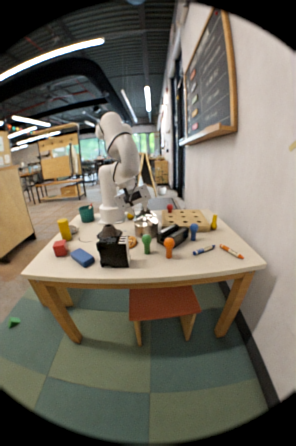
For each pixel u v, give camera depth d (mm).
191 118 1424
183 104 2386
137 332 568
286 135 362
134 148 526
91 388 429
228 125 714
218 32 512
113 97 4299
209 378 458
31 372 436
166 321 760
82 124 9558
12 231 1298
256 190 577
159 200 2992
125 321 766
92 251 542
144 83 4956
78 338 614
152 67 3747
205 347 598
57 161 3339
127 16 1639
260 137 497
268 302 472
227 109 687
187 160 1871
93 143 30811
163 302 577
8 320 665
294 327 319
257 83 420
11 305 778
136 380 477
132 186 584
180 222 673
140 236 620
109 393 418
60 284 451
